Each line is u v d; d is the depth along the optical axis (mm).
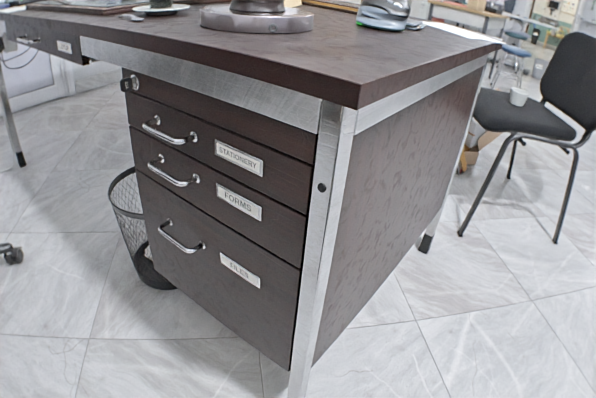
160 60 510
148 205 729
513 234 1430
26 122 1956
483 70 923
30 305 920
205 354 889
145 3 721
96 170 1559
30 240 1141
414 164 682
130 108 622
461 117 902
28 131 1853
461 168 1845
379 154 506
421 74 433
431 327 1018
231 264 616
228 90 450
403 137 565
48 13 754
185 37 445
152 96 563
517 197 1690
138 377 806
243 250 579
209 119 499
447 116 764
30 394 705
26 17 744
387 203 633
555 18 4016
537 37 9127
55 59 2152
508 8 6194
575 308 1092
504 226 1473
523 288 1168
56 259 1087
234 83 439
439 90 637
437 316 1054
